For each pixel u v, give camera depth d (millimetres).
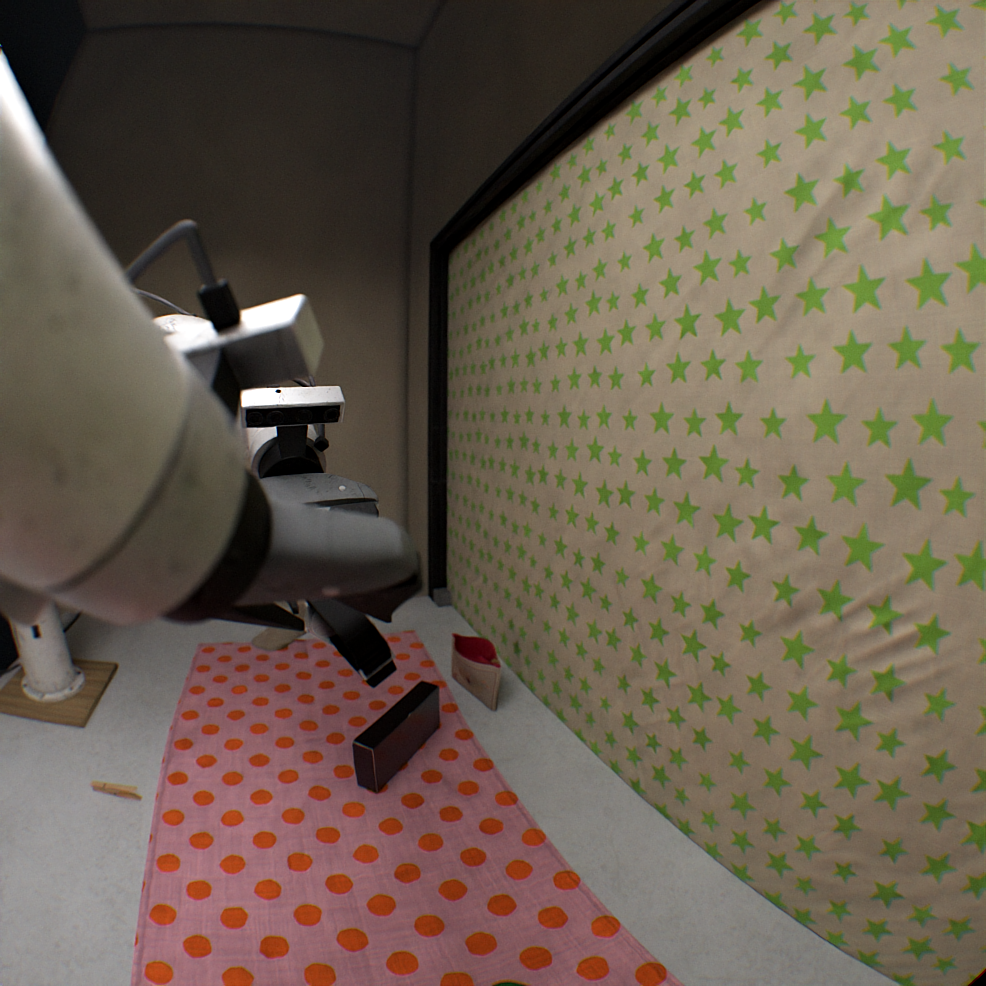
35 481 53
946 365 176
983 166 121
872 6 148
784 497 308
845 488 254
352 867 311
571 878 293
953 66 111
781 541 306
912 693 166
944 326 176
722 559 366
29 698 421
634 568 484
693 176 384
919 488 195
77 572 67
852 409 251
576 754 511
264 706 601
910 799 128
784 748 256
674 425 435
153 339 82
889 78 166
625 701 469
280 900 249
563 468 634
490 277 869
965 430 163
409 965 190
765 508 326
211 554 96
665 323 444
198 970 135
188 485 87
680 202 407
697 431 405
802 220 277
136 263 135
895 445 216
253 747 495
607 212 524
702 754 341
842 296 253
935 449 185
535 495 708
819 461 278
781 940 136
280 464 381
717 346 379
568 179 601
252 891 252
